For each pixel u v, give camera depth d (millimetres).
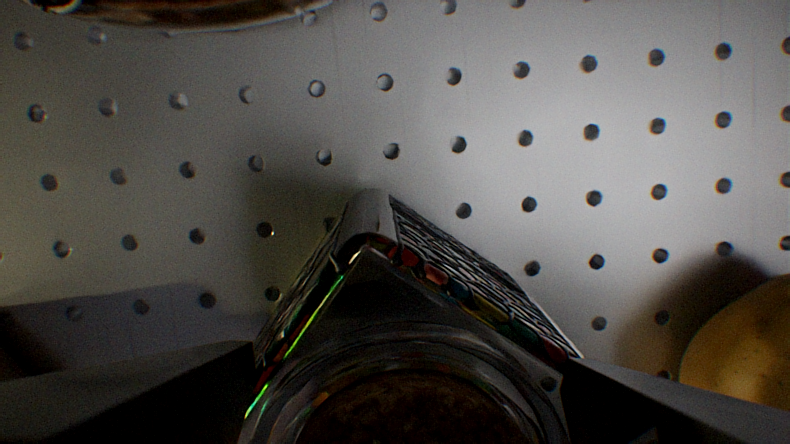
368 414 126
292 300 182
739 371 223
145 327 260
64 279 255
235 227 255
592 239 262
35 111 249
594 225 261
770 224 264
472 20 246
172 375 98
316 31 244
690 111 255
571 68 250
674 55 251
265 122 249
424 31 245
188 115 247
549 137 254
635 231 262
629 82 252
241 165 251
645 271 265
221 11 168
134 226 253
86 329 259
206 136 249
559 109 253
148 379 94
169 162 250
